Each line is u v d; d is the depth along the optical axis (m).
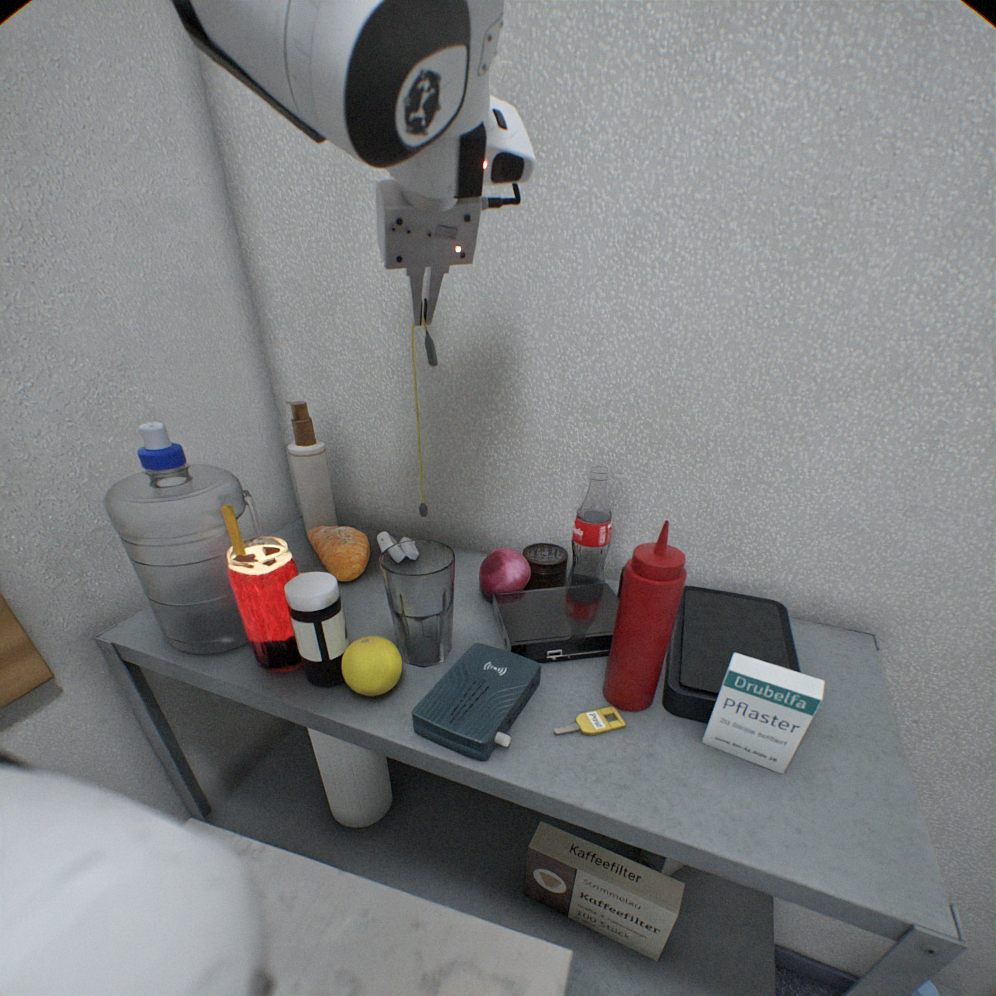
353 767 0.797
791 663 0.577
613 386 0.656
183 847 0.117
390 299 0.705
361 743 0.548
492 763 0.501
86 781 0.722
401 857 0.843
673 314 0.591
